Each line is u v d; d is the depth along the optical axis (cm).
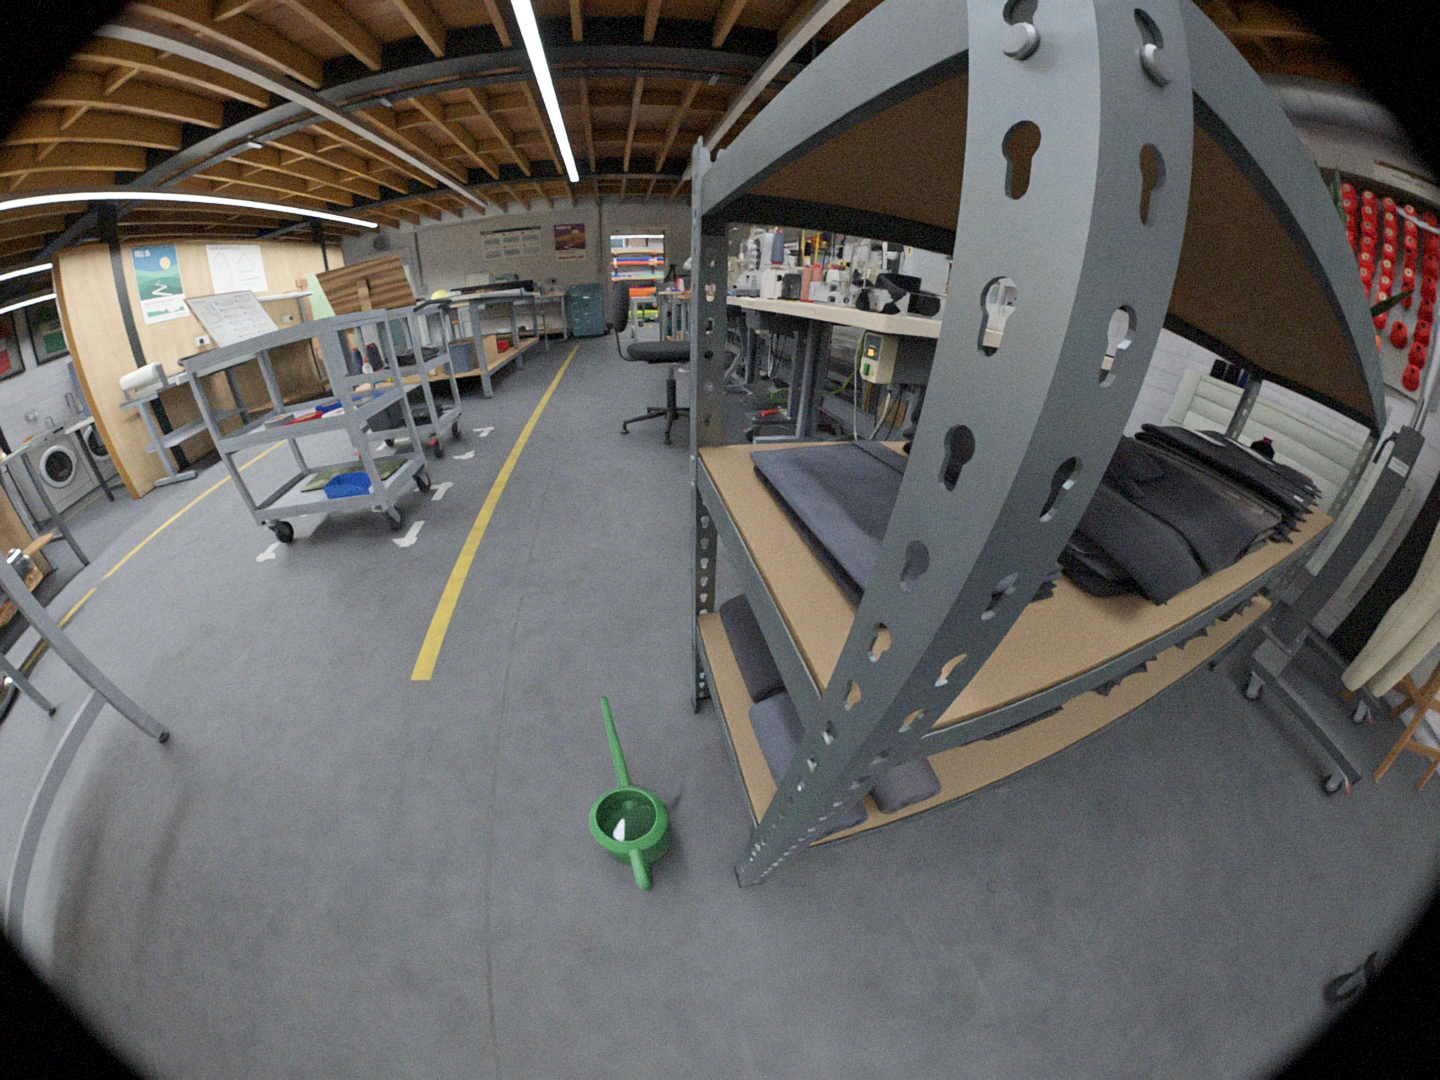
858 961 39.2
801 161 21.1
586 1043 28.2
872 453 41.6
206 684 68.3
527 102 194.6
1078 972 29.0
